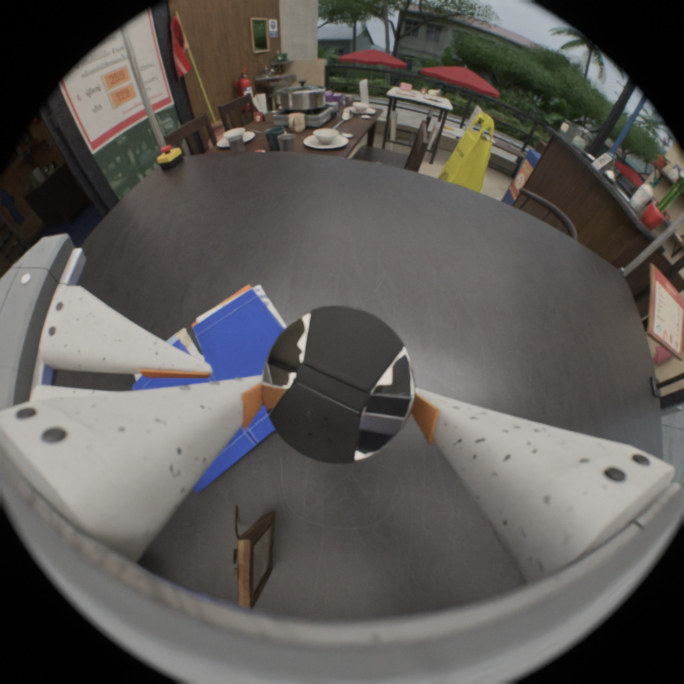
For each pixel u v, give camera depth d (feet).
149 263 1.329
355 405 0.234
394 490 0.880
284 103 2.883
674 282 1.578
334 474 0.901
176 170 1.940
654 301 1.400
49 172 3.746
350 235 1.468
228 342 1.089
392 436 0.221
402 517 0.828
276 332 1.125
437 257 1.435
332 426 0.235
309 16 5.067
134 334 0.261
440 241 1.506
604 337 1.287
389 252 1.422
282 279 1.293
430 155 8.053
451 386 1.085
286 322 1.182
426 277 1.356
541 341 1.224
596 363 1.182
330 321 0.253
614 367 1.177
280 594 0.641
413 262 1.400
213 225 1.486
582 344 1.240
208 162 1.971
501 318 1.271
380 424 0.225
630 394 1.082
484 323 1.247
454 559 0.732
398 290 1.301
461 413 0.198
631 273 2.077
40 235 6.069
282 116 3.081
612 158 1.798
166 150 1.785
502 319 1.268
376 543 0.776
